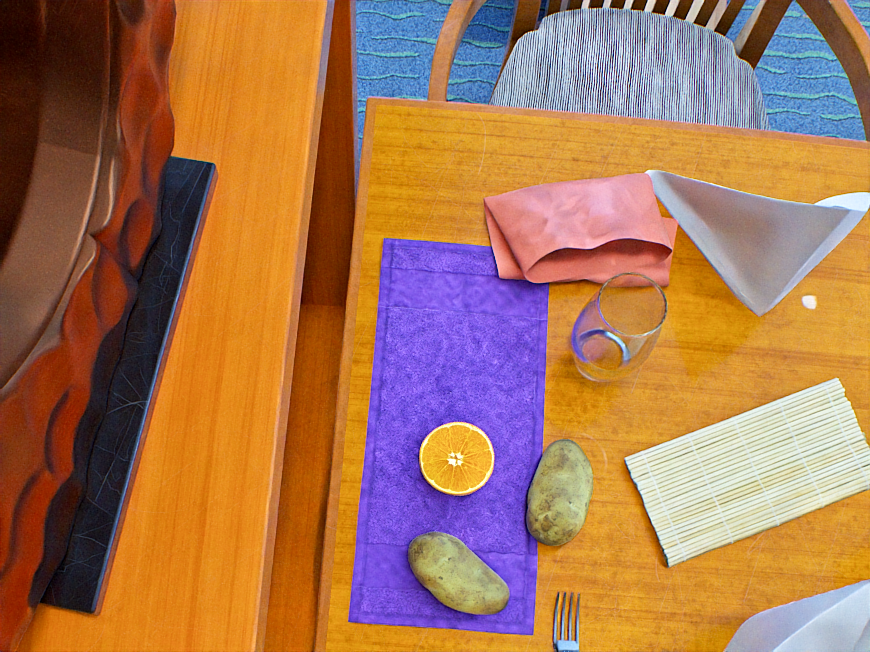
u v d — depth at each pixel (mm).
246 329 677
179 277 665
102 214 566
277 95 713
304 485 1634
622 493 940
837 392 947
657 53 1332
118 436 643
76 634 635
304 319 1692
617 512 936
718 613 917
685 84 1321
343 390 962
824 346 969
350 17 984
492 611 882
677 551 915
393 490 937
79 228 557
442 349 965
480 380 959
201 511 651
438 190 1005
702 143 1015
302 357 1679
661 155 1012
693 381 962
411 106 1025
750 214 881
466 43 1893
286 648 1581
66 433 587
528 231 946
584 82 1322
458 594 873
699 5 1909
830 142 1016
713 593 921
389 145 1015
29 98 530
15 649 576
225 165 702
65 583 624
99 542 629
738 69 1332
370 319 976
